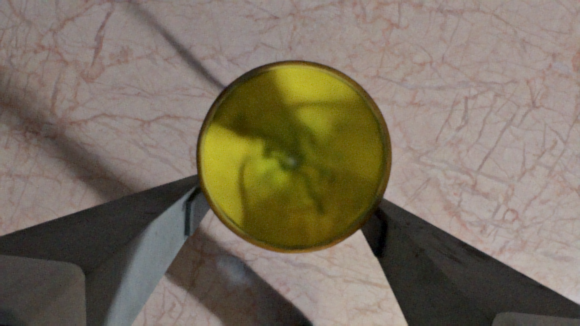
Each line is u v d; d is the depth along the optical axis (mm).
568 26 227
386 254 84
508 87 229
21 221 246
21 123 246
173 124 240
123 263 53
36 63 246
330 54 235
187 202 85
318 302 235
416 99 232
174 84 240
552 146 228
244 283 237
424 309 61
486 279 55
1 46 247
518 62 229
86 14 244
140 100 242
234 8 239
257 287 237
